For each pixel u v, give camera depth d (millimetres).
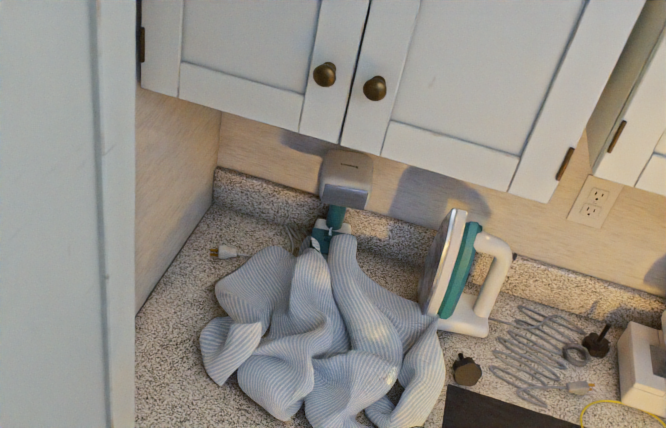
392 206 1487
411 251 1517
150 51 948
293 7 868
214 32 916
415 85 888
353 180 1300
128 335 777
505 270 1322
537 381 1334
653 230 1363
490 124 893
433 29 839
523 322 1456
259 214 1565
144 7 911
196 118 1303
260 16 886
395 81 883
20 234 499
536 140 881
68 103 511
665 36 843
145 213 1186
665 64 861
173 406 1151
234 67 939
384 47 860
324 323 1222
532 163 901
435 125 914
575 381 1351
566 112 850
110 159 592
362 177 1311
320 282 1331
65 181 542
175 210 1344
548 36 810
